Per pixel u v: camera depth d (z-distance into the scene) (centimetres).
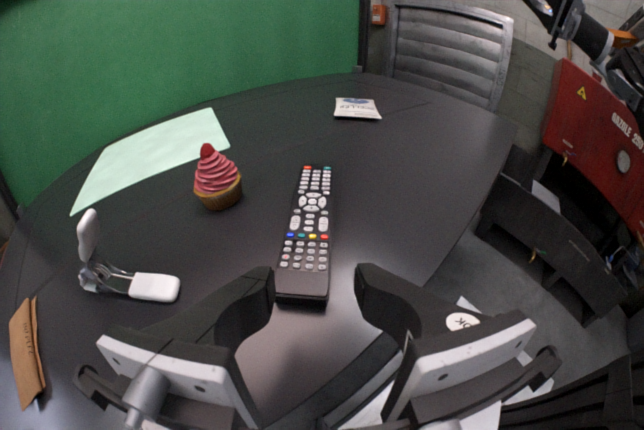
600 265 40.9
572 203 88.0
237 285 9.1
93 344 12.3
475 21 95.4
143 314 16.1
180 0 40.3
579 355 38.1
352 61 99.4
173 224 24.9
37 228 23.3
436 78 150.0
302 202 24.0
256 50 68.9
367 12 81.0
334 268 20.6
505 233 112.5
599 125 33.4
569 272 62.3
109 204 28.2
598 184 44.9
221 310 7.2
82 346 11.6
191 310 7.0
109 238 22.8
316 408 58.6
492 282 89.6
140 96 51.8
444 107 61.6
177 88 59.3
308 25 73.9
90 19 21.6
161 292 16.9
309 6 68.1
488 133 48.0
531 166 104.5
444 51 130.8
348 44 91.6
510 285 86.5
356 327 16.3
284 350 15.1
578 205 83.1
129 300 16.9
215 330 6.3
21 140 20.3
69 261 19.1
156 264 20.4
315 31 77.4
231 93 73.0
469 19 98.0
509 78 97.5
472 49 112.3
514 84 96.8
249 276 9.9
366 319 9.5
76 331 12.5
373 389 53.1
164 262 20.7
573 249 58.8
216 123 49.1
